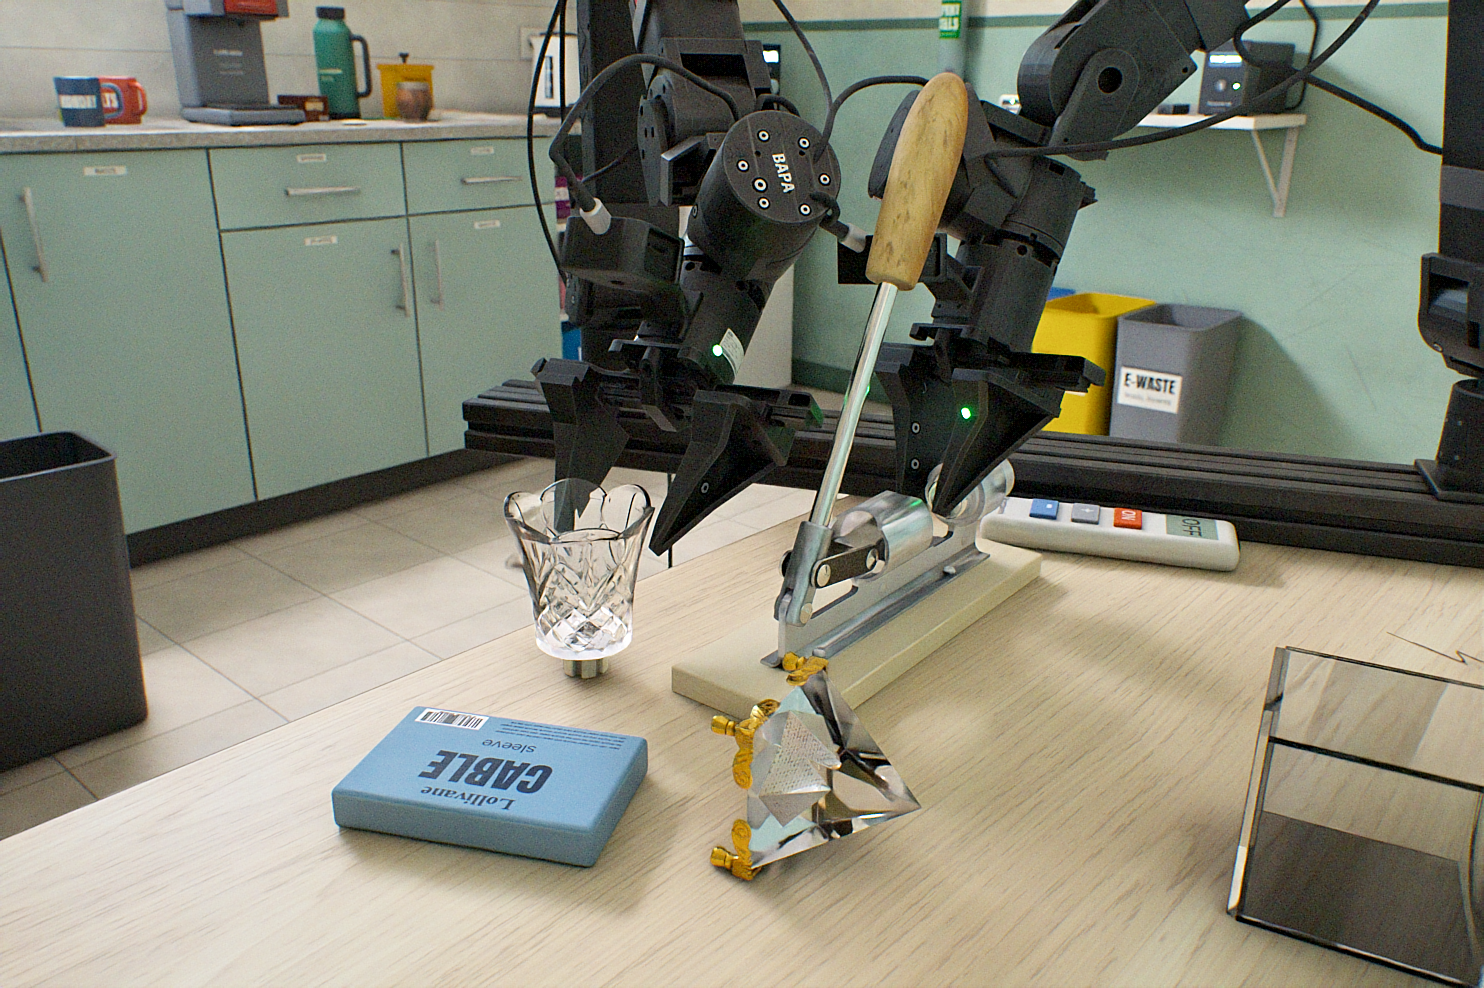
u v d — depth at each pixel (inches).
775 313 149.97
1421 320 29.02
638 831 18.48
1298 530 29.81
